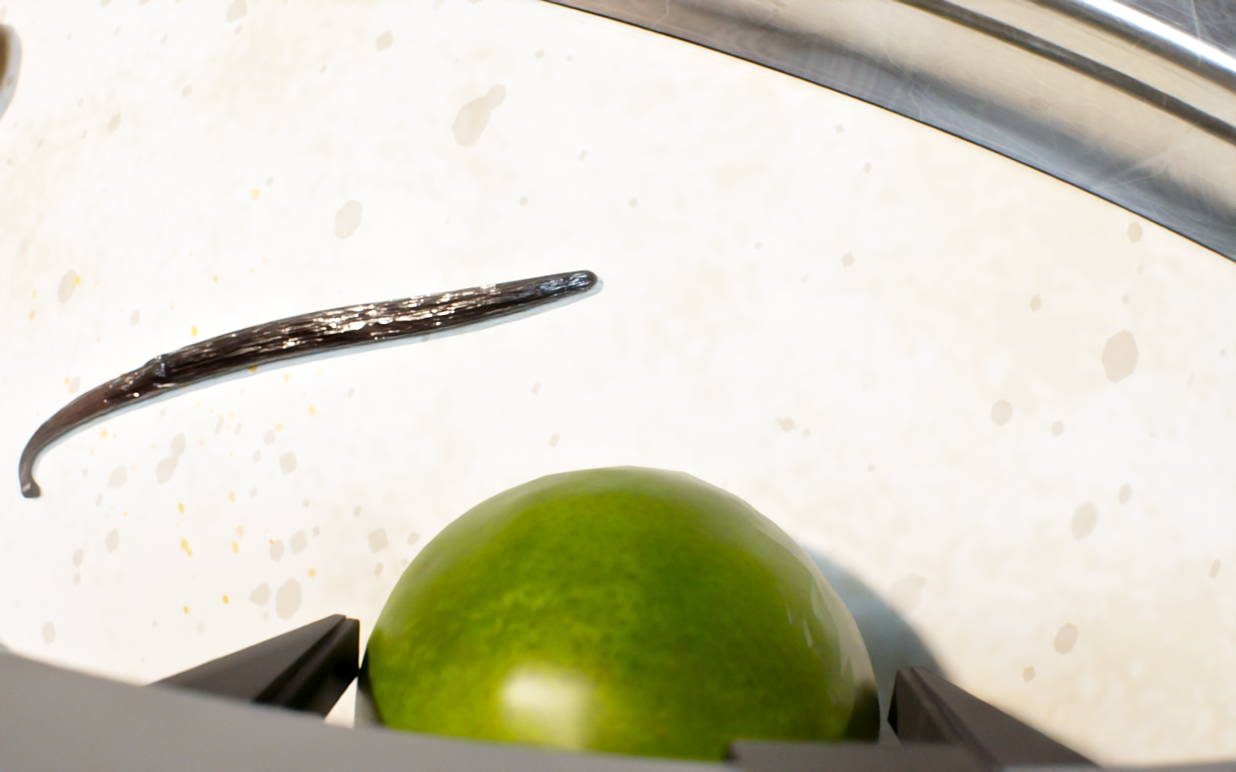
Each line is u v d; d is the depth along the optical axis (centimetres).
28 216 19.5
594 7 18.9
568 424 16.7
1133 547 14.8
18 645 18.3
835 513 15.8
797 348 16.2
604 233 17.0
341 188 18.0
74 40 19.9
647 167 17.0
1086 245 15.5
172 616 17.6
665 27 18.6
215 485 17.8
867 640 15.5
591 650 9.2
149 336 18.4
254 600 17.4
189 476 17.9
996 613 15.2
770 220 16.5
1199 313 15.1
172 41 19.3
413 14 18.2
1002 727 9.4
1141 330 15.2
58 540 18.3
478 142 17.6
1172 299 15.2
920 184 16.2
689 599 9.7
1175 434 14.9
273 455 17.6
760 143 16.7
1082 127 14.9
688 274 16.7
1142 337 15.2
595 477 11.8
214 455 17.8
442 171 17.7
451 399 17.1
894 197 16.2
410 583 11.0
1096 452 15.1
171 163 18.8
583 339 16.8
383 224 17.7
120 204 19.0
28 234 19.4
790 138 16.6
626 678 9.0
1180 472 14.8
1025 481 15.3
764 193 16.6
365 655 11.2
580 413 16.7
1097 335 15.4
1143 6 11.5
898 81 16.6
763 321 16.4
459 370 17.2
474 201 17.5
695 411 16.4
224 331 18.1
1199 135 13.0
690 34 18.4
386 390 17.4
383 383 17.4
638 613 9.4
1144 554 14.8
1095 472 15.1
